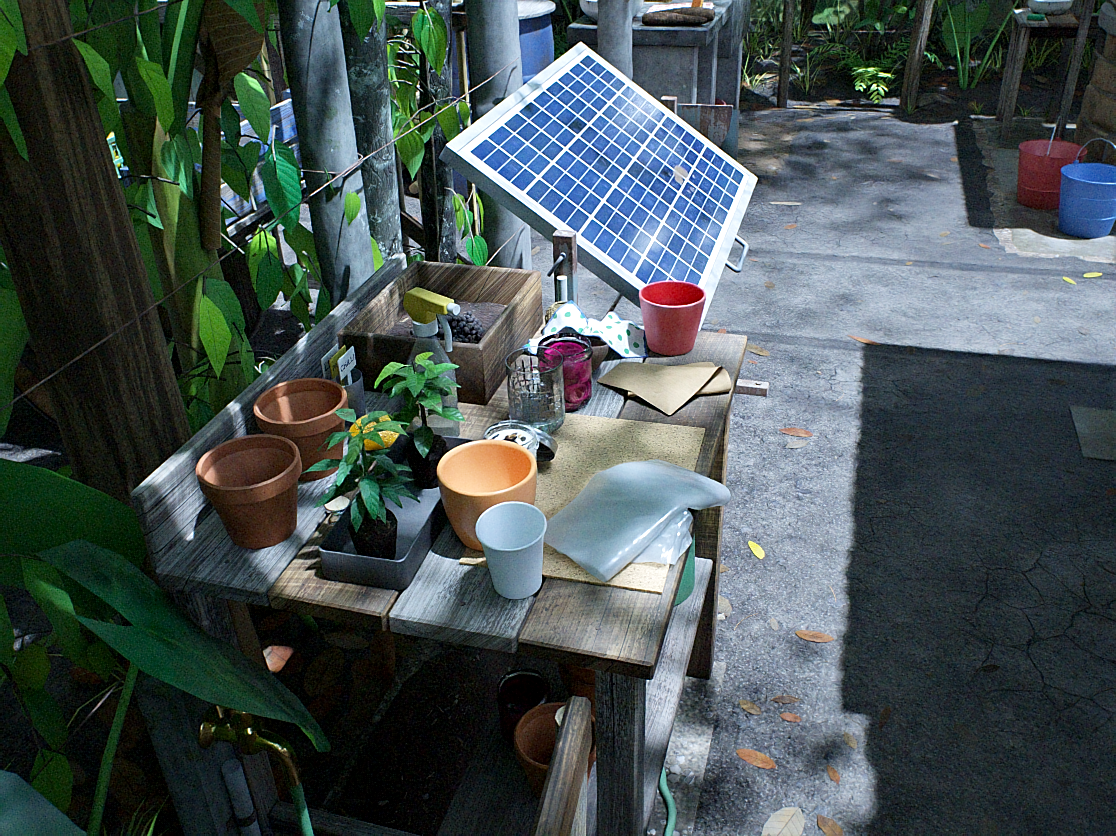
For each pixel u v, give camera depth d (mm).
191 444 1282
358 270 2101
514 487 1167
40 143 1282
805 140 5364
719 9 4420
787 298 3670
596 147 2273
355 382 1470
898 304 3593
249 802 1353
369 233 2127
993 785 1839
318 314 1861
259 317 3311
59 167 1305
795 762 1899
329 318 1591
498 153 1988
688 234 2231
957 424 2896
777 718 1992
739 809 1815
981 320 3460
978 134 5338
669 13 4107
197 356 1952
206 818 1336
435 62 2465
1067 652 2116
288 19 1863
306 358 1521
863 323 3473
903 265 3890
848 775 1870
